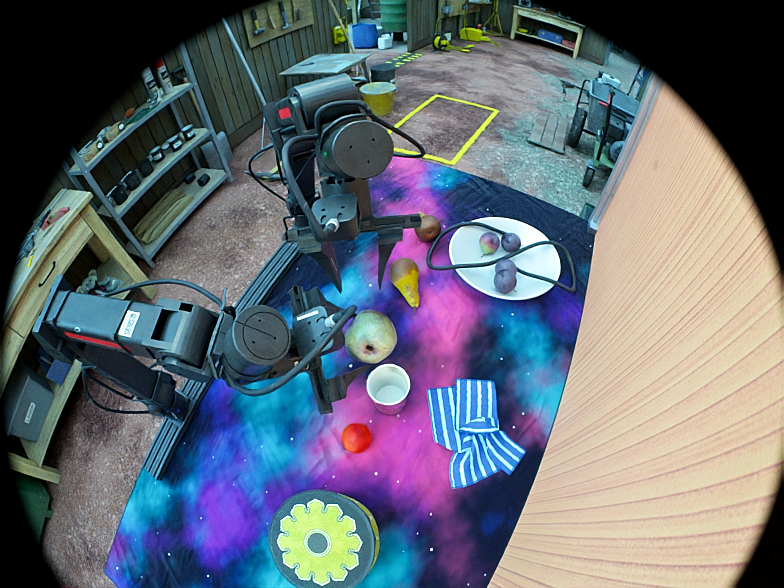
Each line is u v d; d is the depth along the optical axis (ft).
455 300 2.632
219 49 4.971
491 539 1.998
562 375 2.392
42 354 4.368
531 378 2.389
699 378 0.772
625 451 1.114
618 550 0.844
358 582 1.681
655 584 0.582
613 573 0.798
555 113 8.603
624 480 1.028
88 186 4.352
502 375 2.401
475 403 2.323
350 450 2.128
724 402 0.613
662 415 0.938
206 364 1.129
